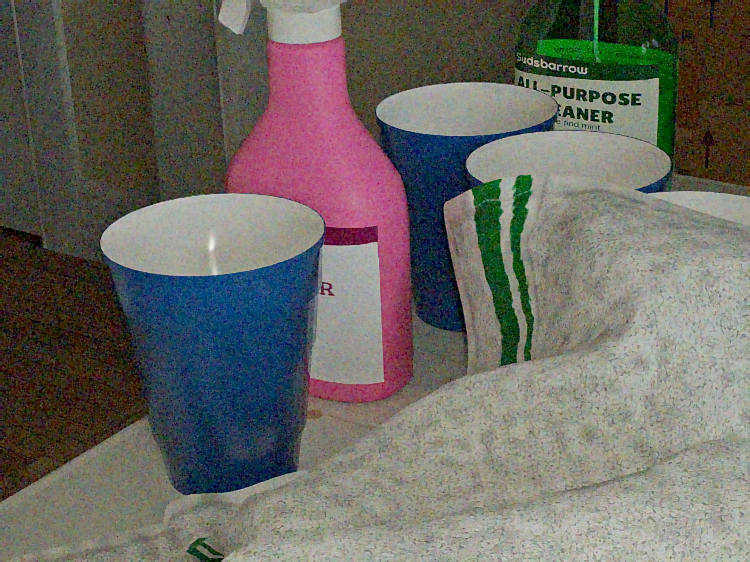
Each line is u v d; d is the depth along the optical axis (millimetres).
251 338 643
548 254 667
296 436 689
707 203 690
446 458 603
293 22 715
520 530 428
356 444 615
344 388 766
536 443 601
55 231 2954
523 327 689
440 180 792
